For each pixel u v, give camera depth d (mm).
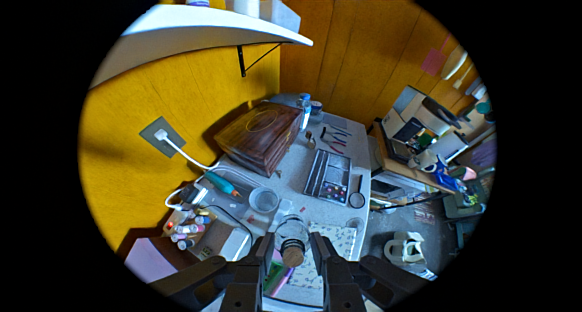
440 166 249
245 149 244
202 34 59
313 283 141
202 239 201
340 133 517
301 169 385
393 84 359
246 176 350
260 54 349
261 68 406
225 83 292
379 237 661
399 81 332
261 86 478
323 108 660
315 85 554
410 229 643
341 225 257
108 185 68
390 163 346
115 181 83
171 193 229
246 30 78
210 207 271
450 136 251
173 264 91
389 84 370
